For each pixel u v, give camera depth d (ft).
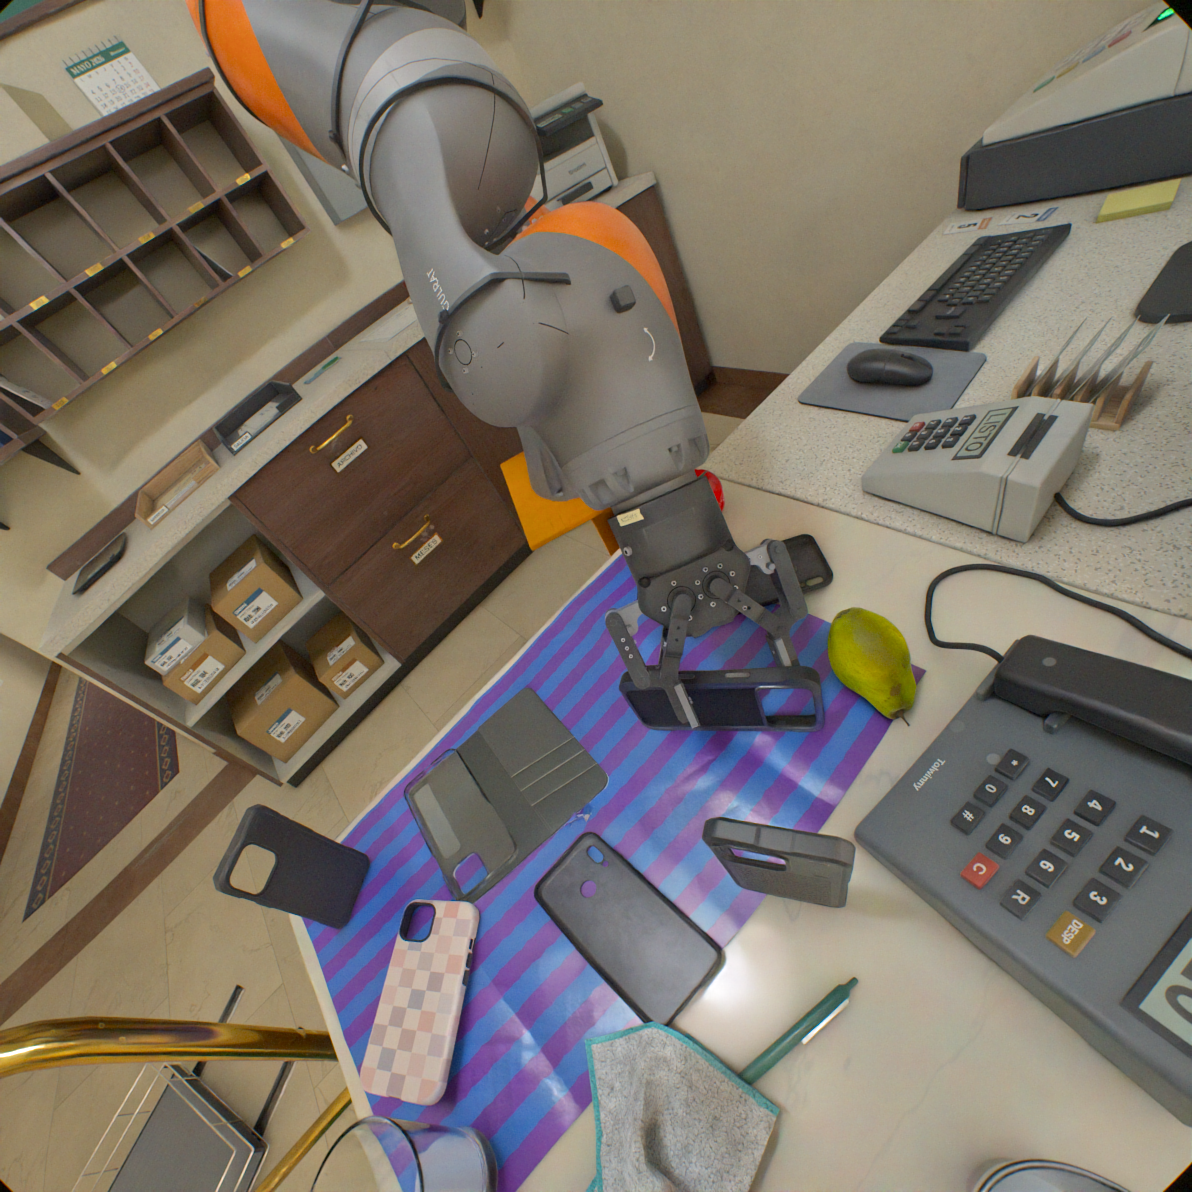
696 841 1.329
